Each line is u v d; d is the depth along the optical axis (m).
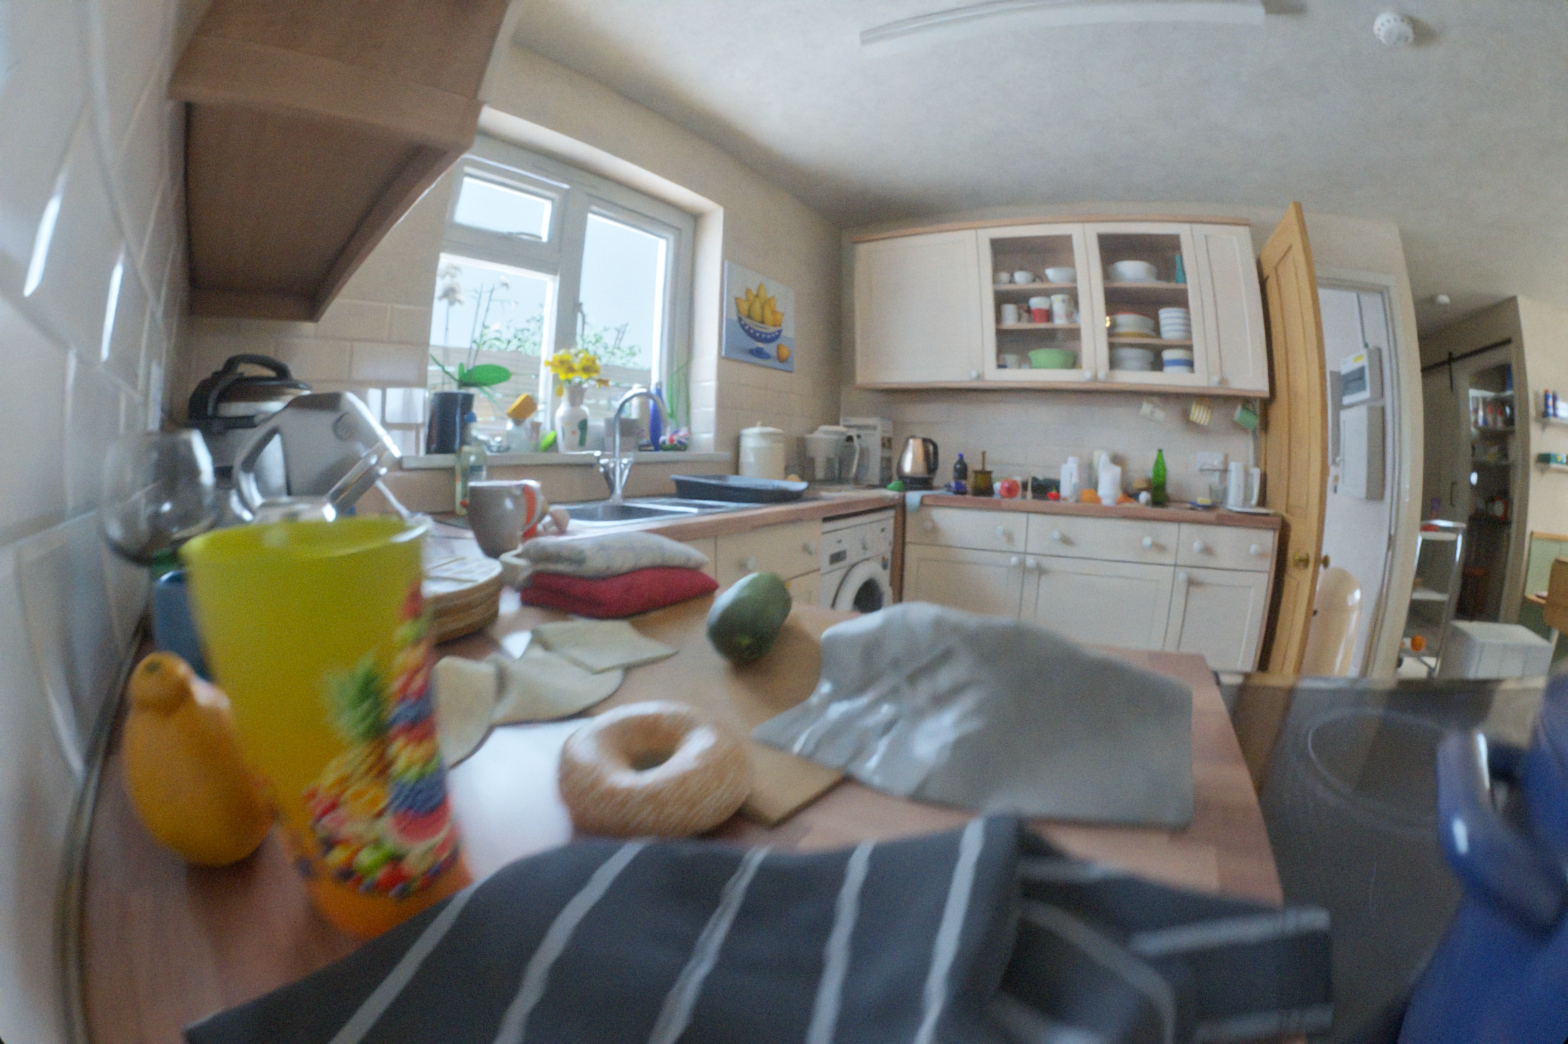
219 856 0.086
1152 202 1.974
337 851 0.093
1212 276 1.654
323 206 0.465
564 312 1.676
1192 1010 0.064
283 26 0.177
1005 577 2.032
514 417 1.440
